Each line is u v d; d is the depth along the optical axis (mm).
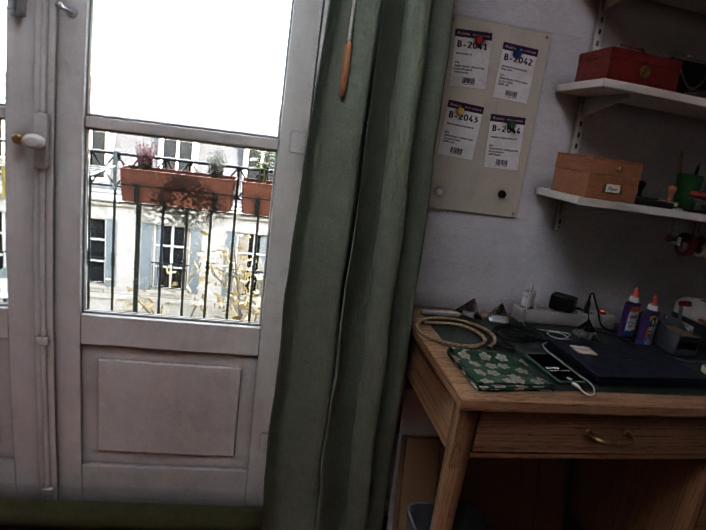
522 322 1529
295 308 1318
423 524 1506
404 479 1582
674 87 1287
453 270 1562
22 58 1257
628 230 1615
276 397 1332
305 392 1347
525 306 1533
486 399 1016
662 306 1704
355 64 1147
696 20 1479
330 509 1455
